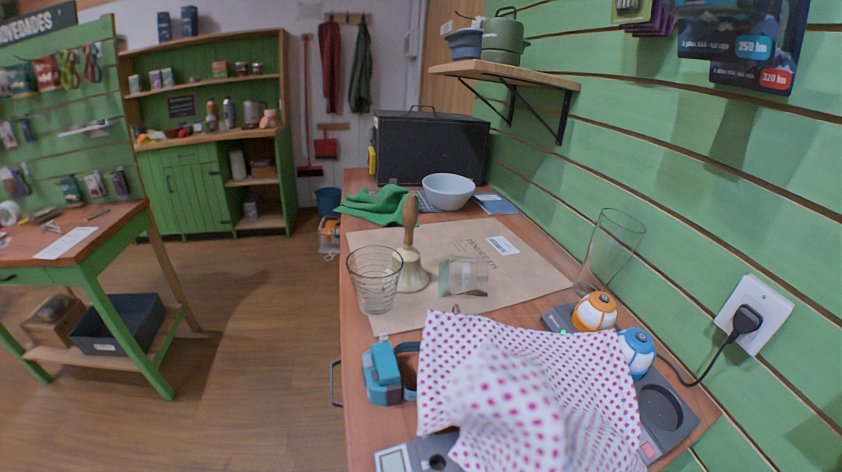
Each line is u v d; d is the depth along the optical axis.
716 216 0.284
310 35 1.976
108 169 0.791
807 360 0.152
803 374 0.153
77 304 0.838
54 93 0.561
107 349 0.776
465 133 0.879
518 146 0.800
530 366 0.182
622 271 0.467
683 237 0.340
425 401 0.271
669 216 0.364
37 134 0.592
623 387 0.274
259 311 1.511
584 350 0.338
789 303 0.176
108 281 1.469
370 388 0.276
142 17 1.451
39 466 0.447
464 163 0.930
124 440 0.690
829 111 0.126
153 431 0.772
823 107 0.131
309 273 1.878
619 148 0.454
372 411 0.285
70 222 0.667
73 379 0.804
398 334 0.391
